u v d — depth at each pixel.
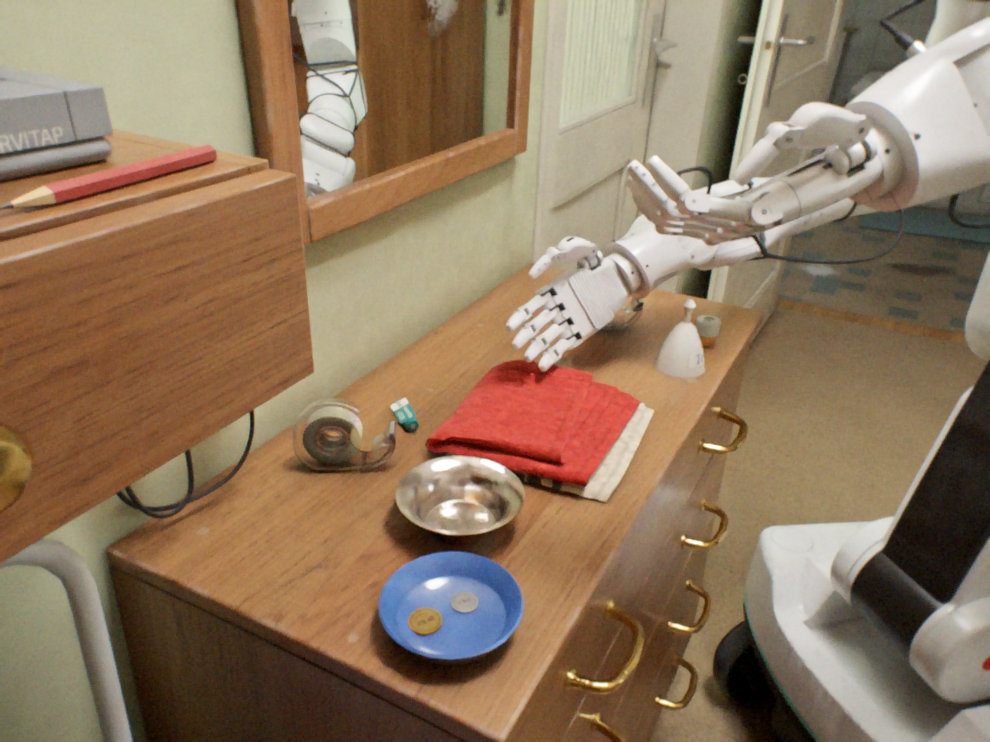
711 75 2.017
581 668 0.741
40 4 0.536
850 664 1.242
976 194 4.320
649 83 2.034
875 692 1.200
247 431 0.809
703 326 1.048
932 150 0.532
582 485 0.754
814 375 2.697
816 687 1.192
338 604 0.637
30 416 0.306
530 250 1.318
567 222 1.842
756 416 2.451
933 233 4.031
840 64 4.985
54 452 0.319
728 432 1.246
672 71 2.045
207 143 0.676
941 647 1.055
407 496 0.713
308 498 0.754
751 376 2.678
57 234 0.307
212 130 0.677
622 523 0.735
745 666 1.478
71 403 0.320
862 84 4.452
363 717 0.604
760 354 2.825
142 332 0.340
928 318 3.135
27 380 0.301
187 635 0.683
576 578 0.670
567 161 1.708
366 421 0.877
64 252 0.301
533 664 0.590
